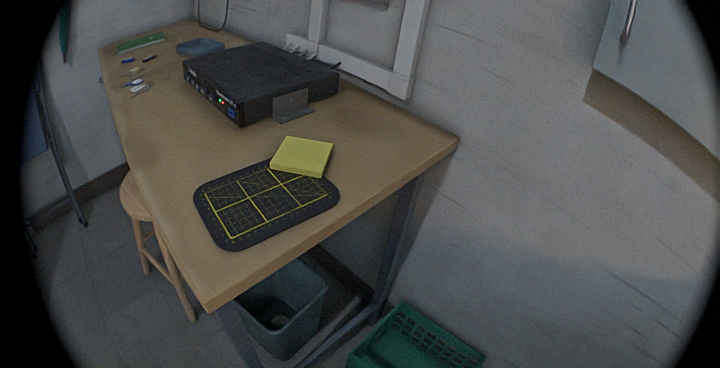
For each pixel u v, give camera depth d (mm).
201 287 287
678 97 249
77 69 859
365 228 936
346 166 487
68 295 752
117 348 703
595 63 322
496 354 777
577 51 399
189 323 891
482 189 626
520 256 619
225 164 447
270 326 963
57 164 864
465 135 605
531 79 474
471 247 701
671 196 353
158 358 746
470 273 732
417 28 552
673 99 256
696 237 323
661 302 399
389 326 1021
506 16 454
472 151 609
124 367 661
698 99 225
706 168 287
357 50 695
